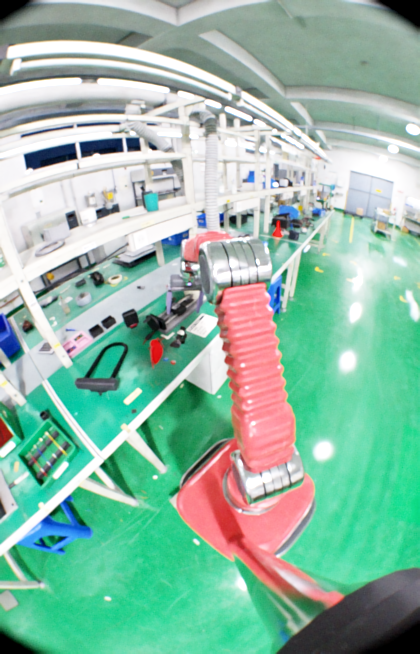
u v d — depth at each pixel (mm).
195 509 447
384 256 4023
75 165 609
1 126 1175
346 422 1352
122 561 723
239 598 541
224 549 359
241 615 438
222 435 1409
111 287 1503
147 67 355
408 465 939
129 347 1004
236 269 306
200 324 1105
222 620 417
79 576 573
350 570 524
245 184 1925
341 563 587
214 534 391
